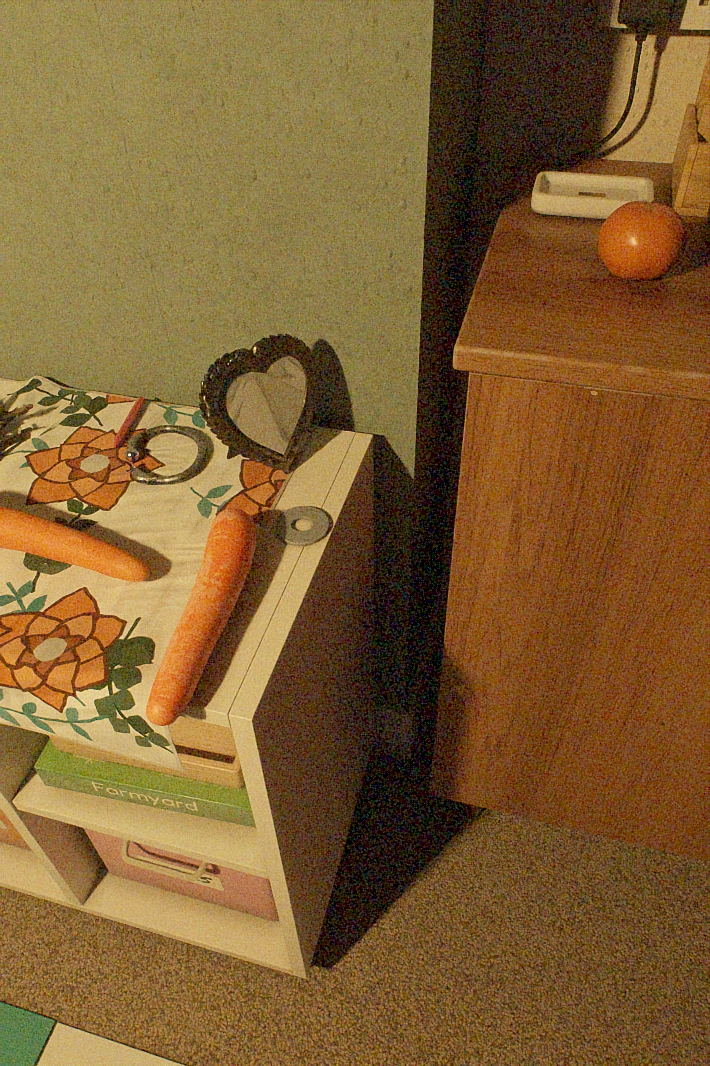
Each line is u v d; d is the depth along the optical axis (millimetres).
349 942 981
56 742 741
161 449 739
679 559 604
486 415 561
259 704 525
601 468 565
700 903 1006
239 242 667
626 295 570
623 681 723
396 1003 929
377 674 1058
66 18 578
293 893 745
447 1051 892
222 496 685
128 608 589
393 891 1026
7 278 762
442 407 933
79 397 810
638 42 699
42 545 609
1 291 775
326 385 746
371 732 1091
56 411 791
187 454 732
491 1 747
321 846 852
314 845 810
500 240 649
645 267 564
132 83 598
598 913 1000
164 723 498
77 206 685
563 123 802
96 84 606
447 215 718
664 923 989
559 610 680
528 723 810
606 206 658
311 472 709
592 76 766
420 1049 894
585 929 986
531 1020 913
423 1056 888
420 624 1116
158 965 966
